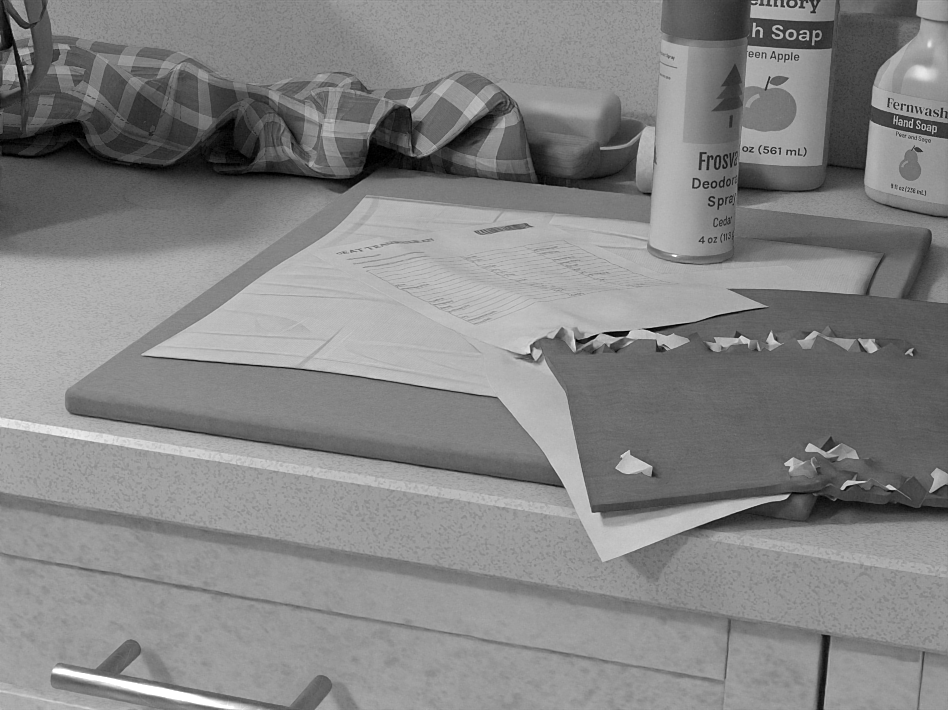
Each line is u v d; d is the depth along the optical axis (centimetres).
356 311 116.2
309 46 160.6
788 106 143.3
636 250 127.6
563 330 109.5
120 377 106.5
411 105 148.0
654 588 96.5
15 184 141.4
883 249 129.8
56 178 142.9
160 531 106.5
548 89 150.1
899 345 112.4
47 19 134.1
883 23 147.6
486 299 117.2
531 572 98.1
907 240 131.7
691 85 122.4
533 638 102.0
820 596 94.3
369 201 135.2
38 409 105.7
